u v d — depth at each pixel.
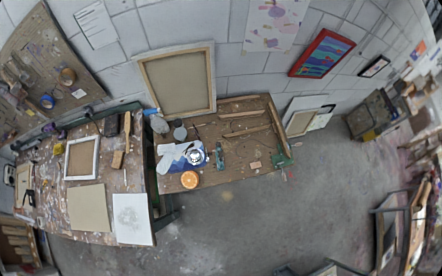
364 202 1.516
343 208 1.506
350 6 0.399
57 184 0.683
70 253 1.041
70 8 0.231
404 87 1.040
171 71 0.709
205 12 0.479
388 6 0.268
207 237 1.397
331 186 1.626
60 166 0.728
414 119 2.064
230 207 1.530
